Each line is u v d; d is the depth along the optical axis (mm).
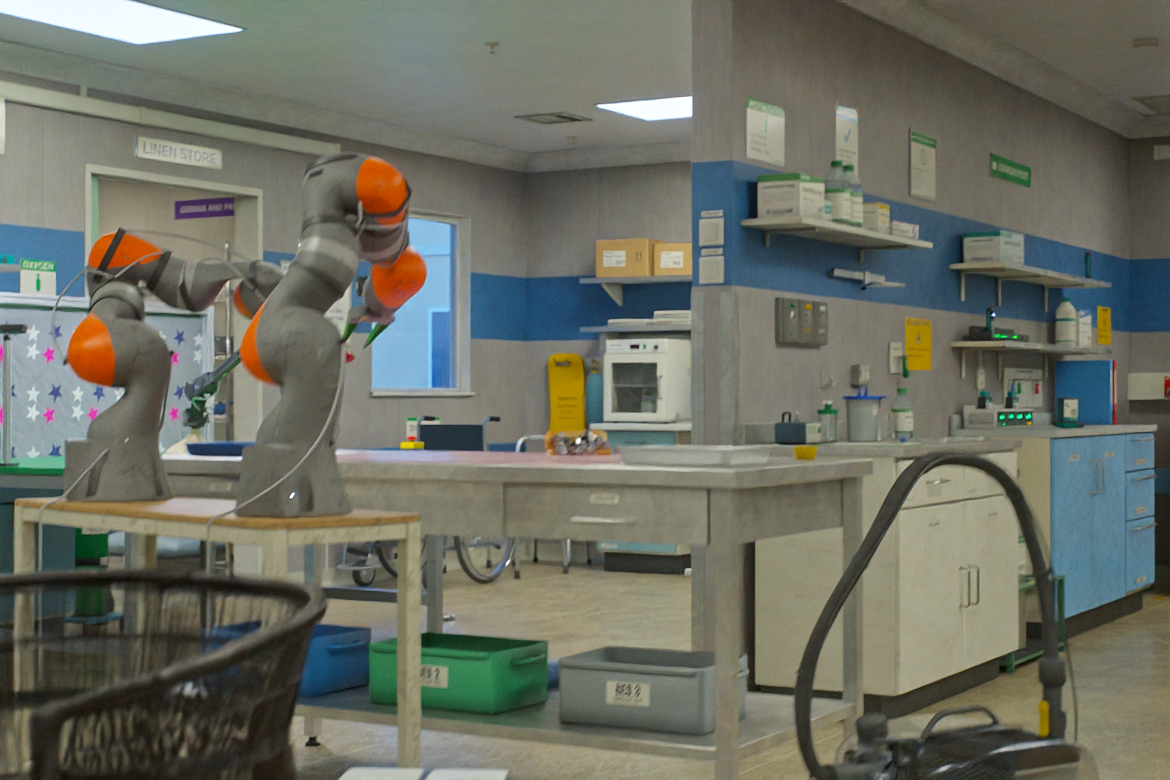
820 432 6177
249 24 7786
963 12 7553
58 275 8533
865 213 6740
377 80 9161
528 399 11993
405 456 4825
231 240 10531
